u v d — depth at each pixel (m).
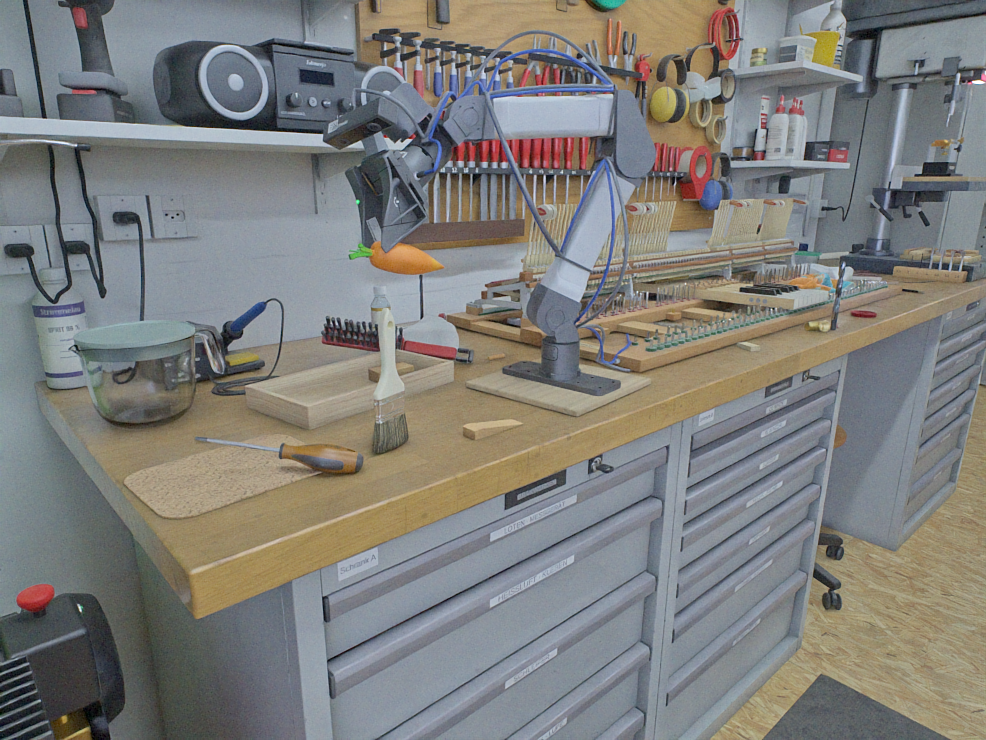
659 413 1.031
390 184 0.859
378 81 1.154
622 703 1.250
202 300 1.277
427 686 0.877
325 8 1.238
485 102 0.918
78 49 1.065
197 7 1.165
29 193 1.062
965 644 1.838
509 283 1.484
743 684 1.621
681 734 1.464
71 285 1.058
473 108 0.918
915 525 2.411
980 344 2.498
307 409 0.894
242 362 1.168
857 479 2.345
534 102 0.948
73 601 0.716
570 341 1.042
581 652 1.115
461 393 1.062
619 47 1.846
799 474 1.544
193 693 1.103
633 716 1.264
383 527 0.708
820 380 1.511
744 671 1.639
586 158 1.835
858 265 2.544
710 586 1.402
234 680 0.901
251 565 0.612
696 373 1.179
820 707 1.607
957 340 2.252
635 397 1.046
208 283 1.278
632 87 1.953
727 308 1.785
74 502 1.202
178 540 0.624
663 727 1.394
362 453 0.826
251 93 1.016
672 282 1.860
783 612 1.738
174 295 1.241
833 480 2.409
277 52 1.030
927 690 1.671
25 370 1.109
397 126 0.919
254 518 0.666
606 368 1.209
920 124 2.673
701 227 2.361
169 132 0.935
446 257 1.650
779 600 1.631
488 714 0.979
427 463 0.797
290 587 0.678
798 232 2.618
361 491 0.724
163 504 0.688
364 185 0.904
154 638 1.267
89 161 1.107
